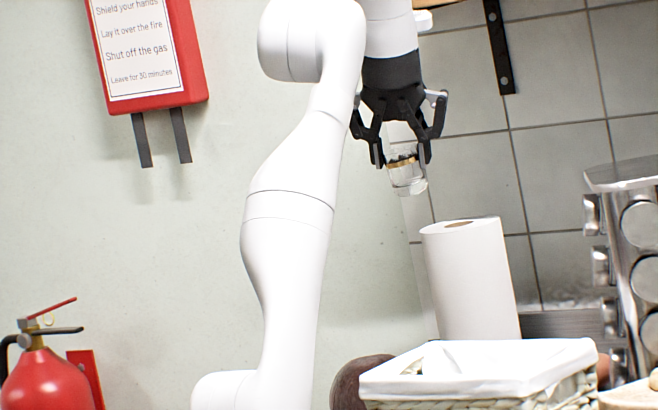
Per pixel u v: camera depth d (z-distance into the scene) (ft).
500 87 8.560
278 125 9.363
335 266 9.356
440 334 8.531
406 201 9.009
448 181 8.851
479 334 8.382
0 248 10.654
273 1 6.616
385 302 9.233
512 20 8.472
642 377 7.104
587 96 8.344
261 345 9.735
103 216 10.158
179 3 9.411
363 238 9.223
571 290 8.606
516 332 8.474
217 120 9.574
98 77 9.961
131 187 10.000
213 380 6.114
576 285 8.586
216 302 9.843
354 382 7.693
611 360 7.415
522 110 8.544
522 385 6.661
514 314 8.477
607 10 8.198
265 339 6.064
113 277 10.215
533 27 8.420
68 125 10.156
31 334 10.134
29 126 10.320
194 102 9.455
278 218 6.219
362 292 9.298
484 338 8.385
